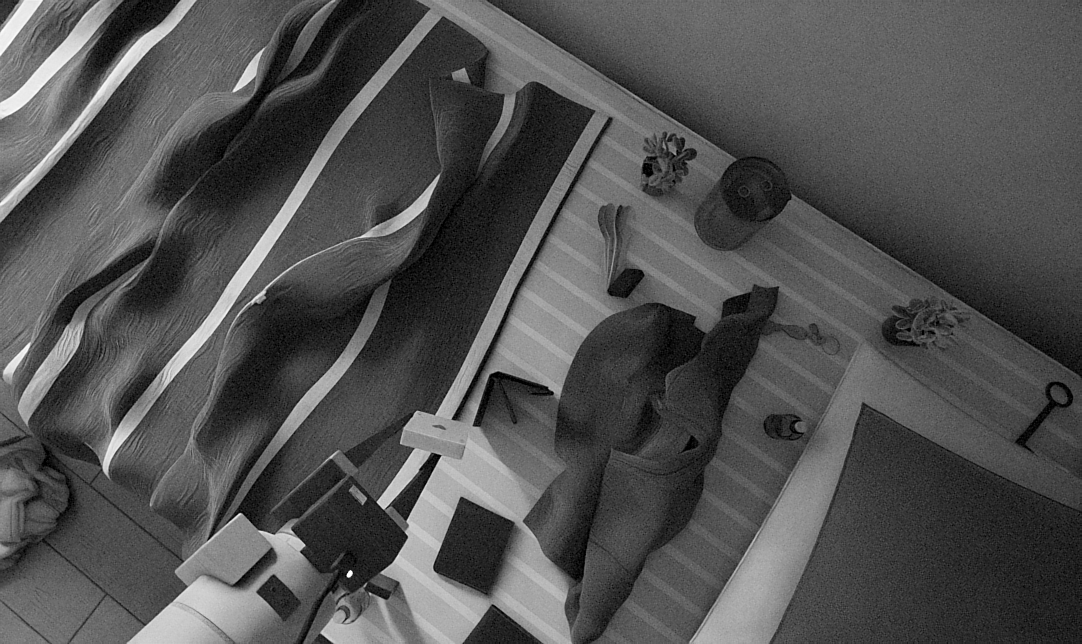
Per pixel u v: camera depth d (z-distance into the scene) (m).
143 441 0.935
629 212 1.016
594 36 1.147
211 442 0.910
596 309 0.986
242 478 0.899
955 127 0.822
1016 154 0.799
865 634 0.691
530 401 0.959
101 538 1.414
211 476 0.909
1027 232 0.902
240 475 0.895
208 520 0.911
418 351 0.949
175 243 0.970
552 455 0.944
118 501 1.430
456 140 0.978
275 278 0.994
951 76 0.760
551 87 1.060
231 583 0.430
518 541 0.921
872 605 0.697
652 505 0.852
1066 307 0.988
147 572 1.399
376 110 1.050
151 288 0.970
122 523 1.420
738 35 0.920
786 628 0.735
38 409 0.936
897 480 0.737
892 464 0.746
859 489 0.750
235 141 1.002
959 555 0.695
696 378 0.869
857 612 0.699
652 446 0.892
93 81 1.037
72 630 1.377
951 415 0.862
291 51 1.031
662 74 1.118
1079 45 0.638
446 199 0.953
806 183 1.133
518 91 1.040
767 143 1.102
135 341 0.952
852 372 0.904
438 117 1.016
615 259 0.989
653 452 0.879
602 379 0.945
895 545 0.710
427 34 1.075
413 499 0.581
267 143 1.027
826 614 0.711
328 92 1.038
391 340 0.969
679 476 0.855
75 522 1.421
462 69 1.036
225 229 1.000
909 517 0.717
